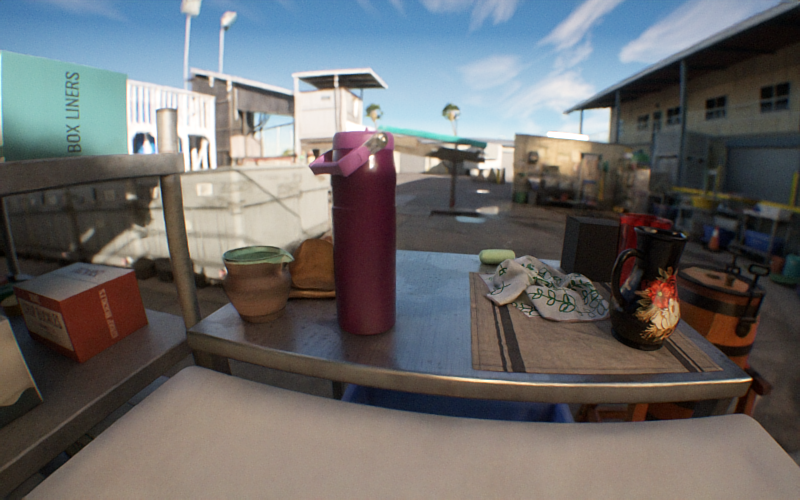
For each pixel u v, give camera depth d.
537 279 0.503
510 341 0.379
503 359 0.342
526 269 0.523
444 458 0.250
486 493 0.213
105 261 2.837
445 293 0.532
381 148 0.334
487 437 0.268
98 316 0.356
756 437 0.201
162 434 0.242
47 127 0.254
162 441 0.234
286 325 0.411
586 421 1.215
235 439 0.255
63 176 0.229
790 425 0.884
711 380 0.264
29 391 0.222
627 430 0.255
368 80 8.506
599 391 0.290
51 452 0.200
